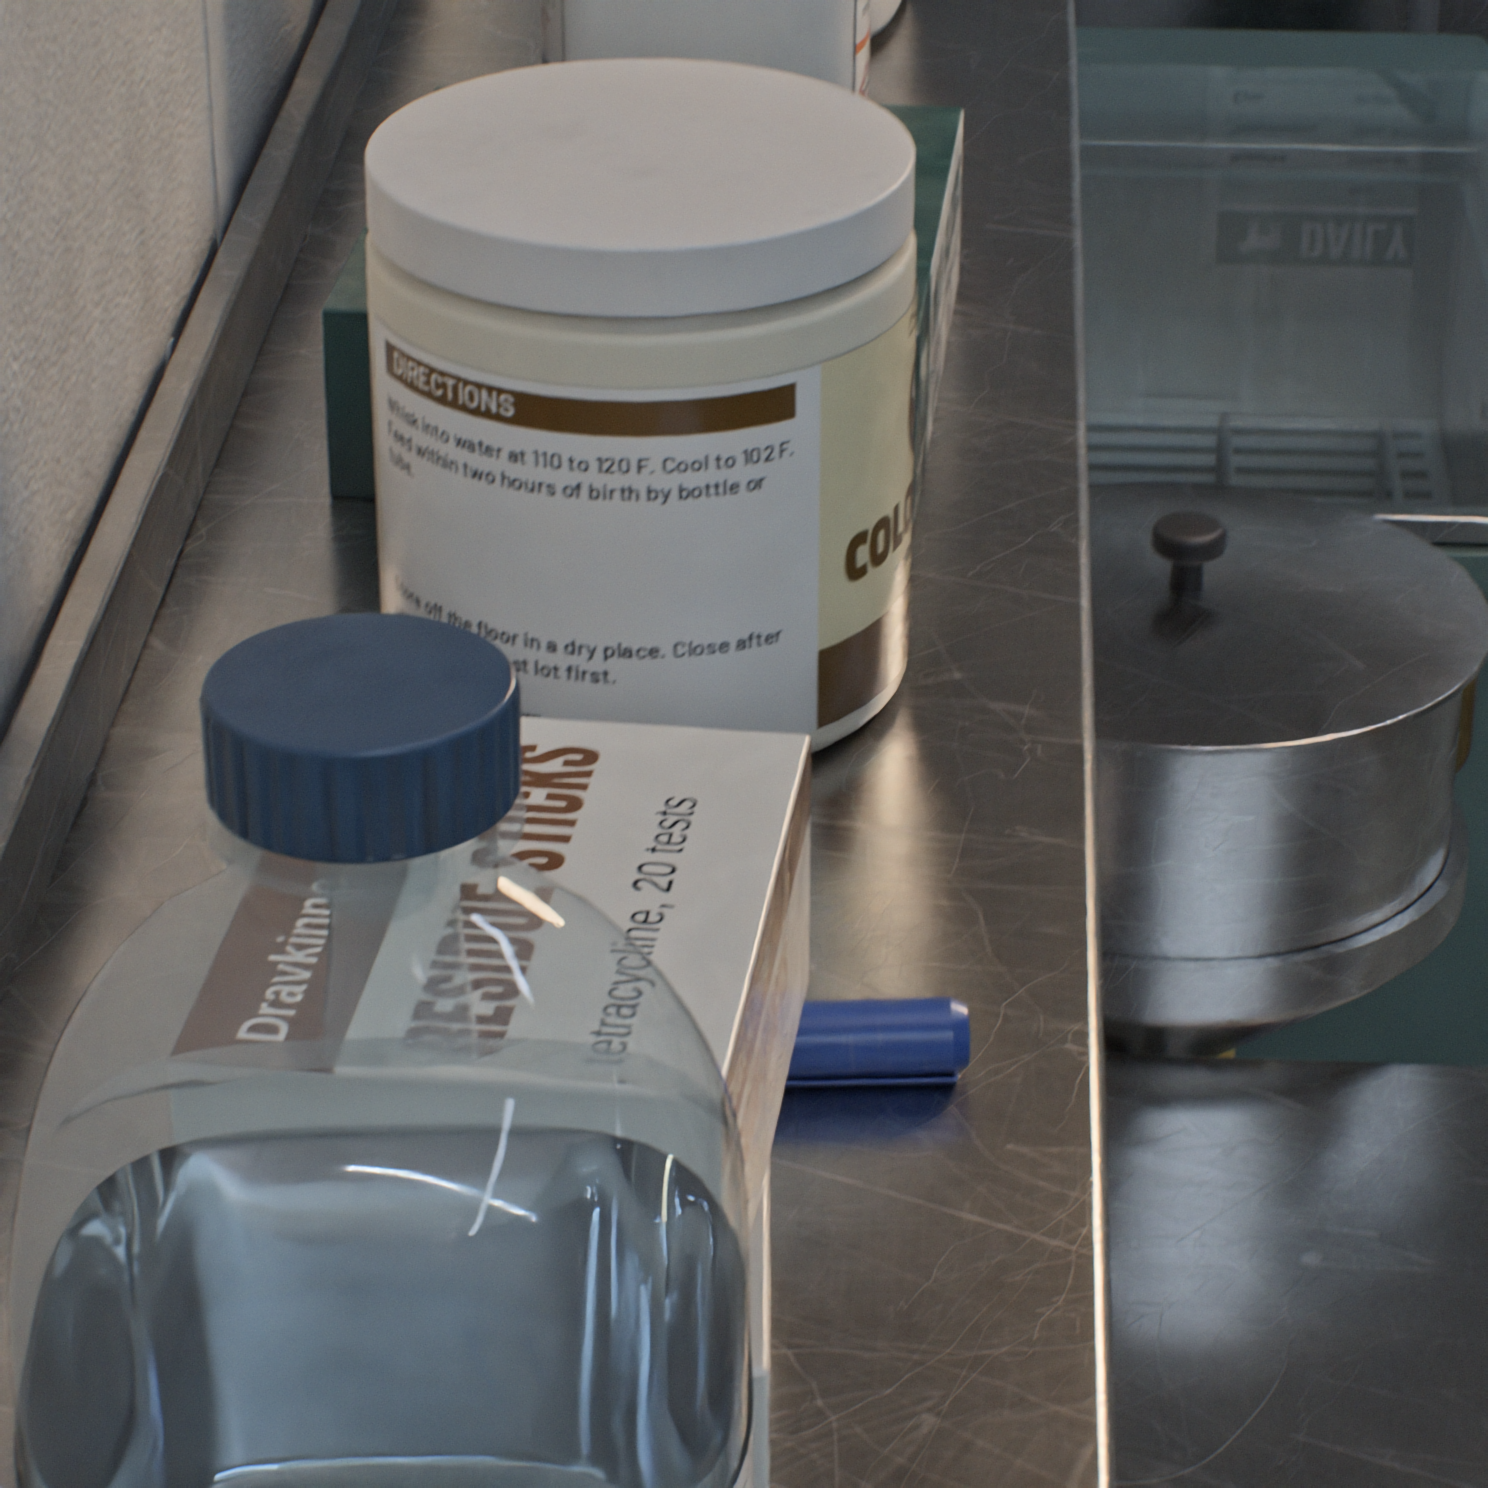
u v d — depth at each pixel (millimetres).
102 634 1139
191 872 1090
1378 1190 1892
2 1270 939
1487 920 2467
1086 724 1161
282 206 1414
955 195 1386
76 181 1169
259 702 620
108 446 1222
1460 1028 2501
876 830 1109
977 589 1231
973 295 1423
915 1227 953
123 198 1234
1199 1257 1847
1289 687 1943
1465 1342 1794
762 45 1462
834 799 1123
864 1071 999
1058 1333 919
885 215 1090
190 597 1226
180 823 1112
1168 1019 1981
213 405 1296
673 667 1108
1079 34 3018
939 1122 990
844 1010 998
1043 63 1621
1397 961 1998
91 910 1073
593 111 1140
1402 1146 1922
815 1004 1001
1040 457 1310
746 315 1072
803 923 908
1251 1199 1886
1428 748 1974
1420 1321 1807
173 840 1104
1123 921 1961
